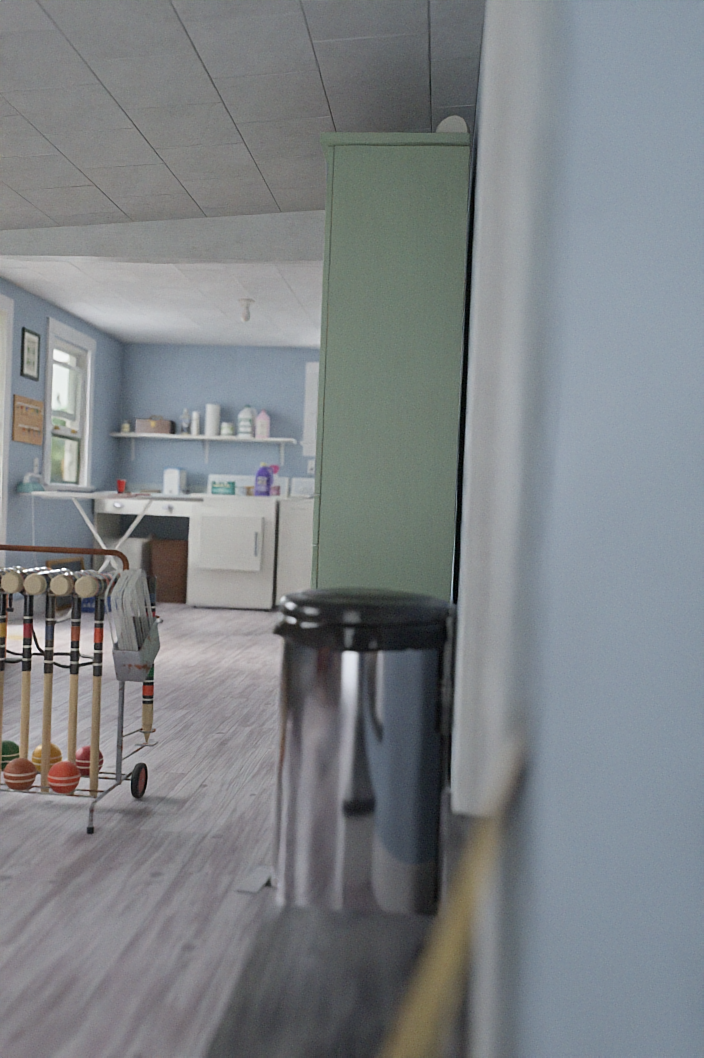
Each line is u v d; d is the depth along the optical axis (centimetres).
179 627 659.1
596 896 35.1
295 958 140.4
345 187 264.2
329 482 265.9
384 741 188.3
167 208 391.3
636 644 30.0
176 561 808.7
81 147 324.8
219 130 314.7
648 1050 26.3
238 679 472.8
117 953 182.7
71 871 221.8
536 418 59.5
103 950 183.7
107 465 841.2
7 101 288.3
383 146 263.0
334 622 187.8
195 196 378.1
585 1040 36.1
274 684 463.5
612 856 32.4
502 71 149.7
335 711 188.4
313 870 190.4
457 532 314.7
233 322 750.7
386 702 188.2
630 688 30.7
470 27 253.2
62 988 168.9
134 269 590.4
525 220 59.4
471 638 152.1
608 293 38.0
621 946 30.4
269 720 385.6
